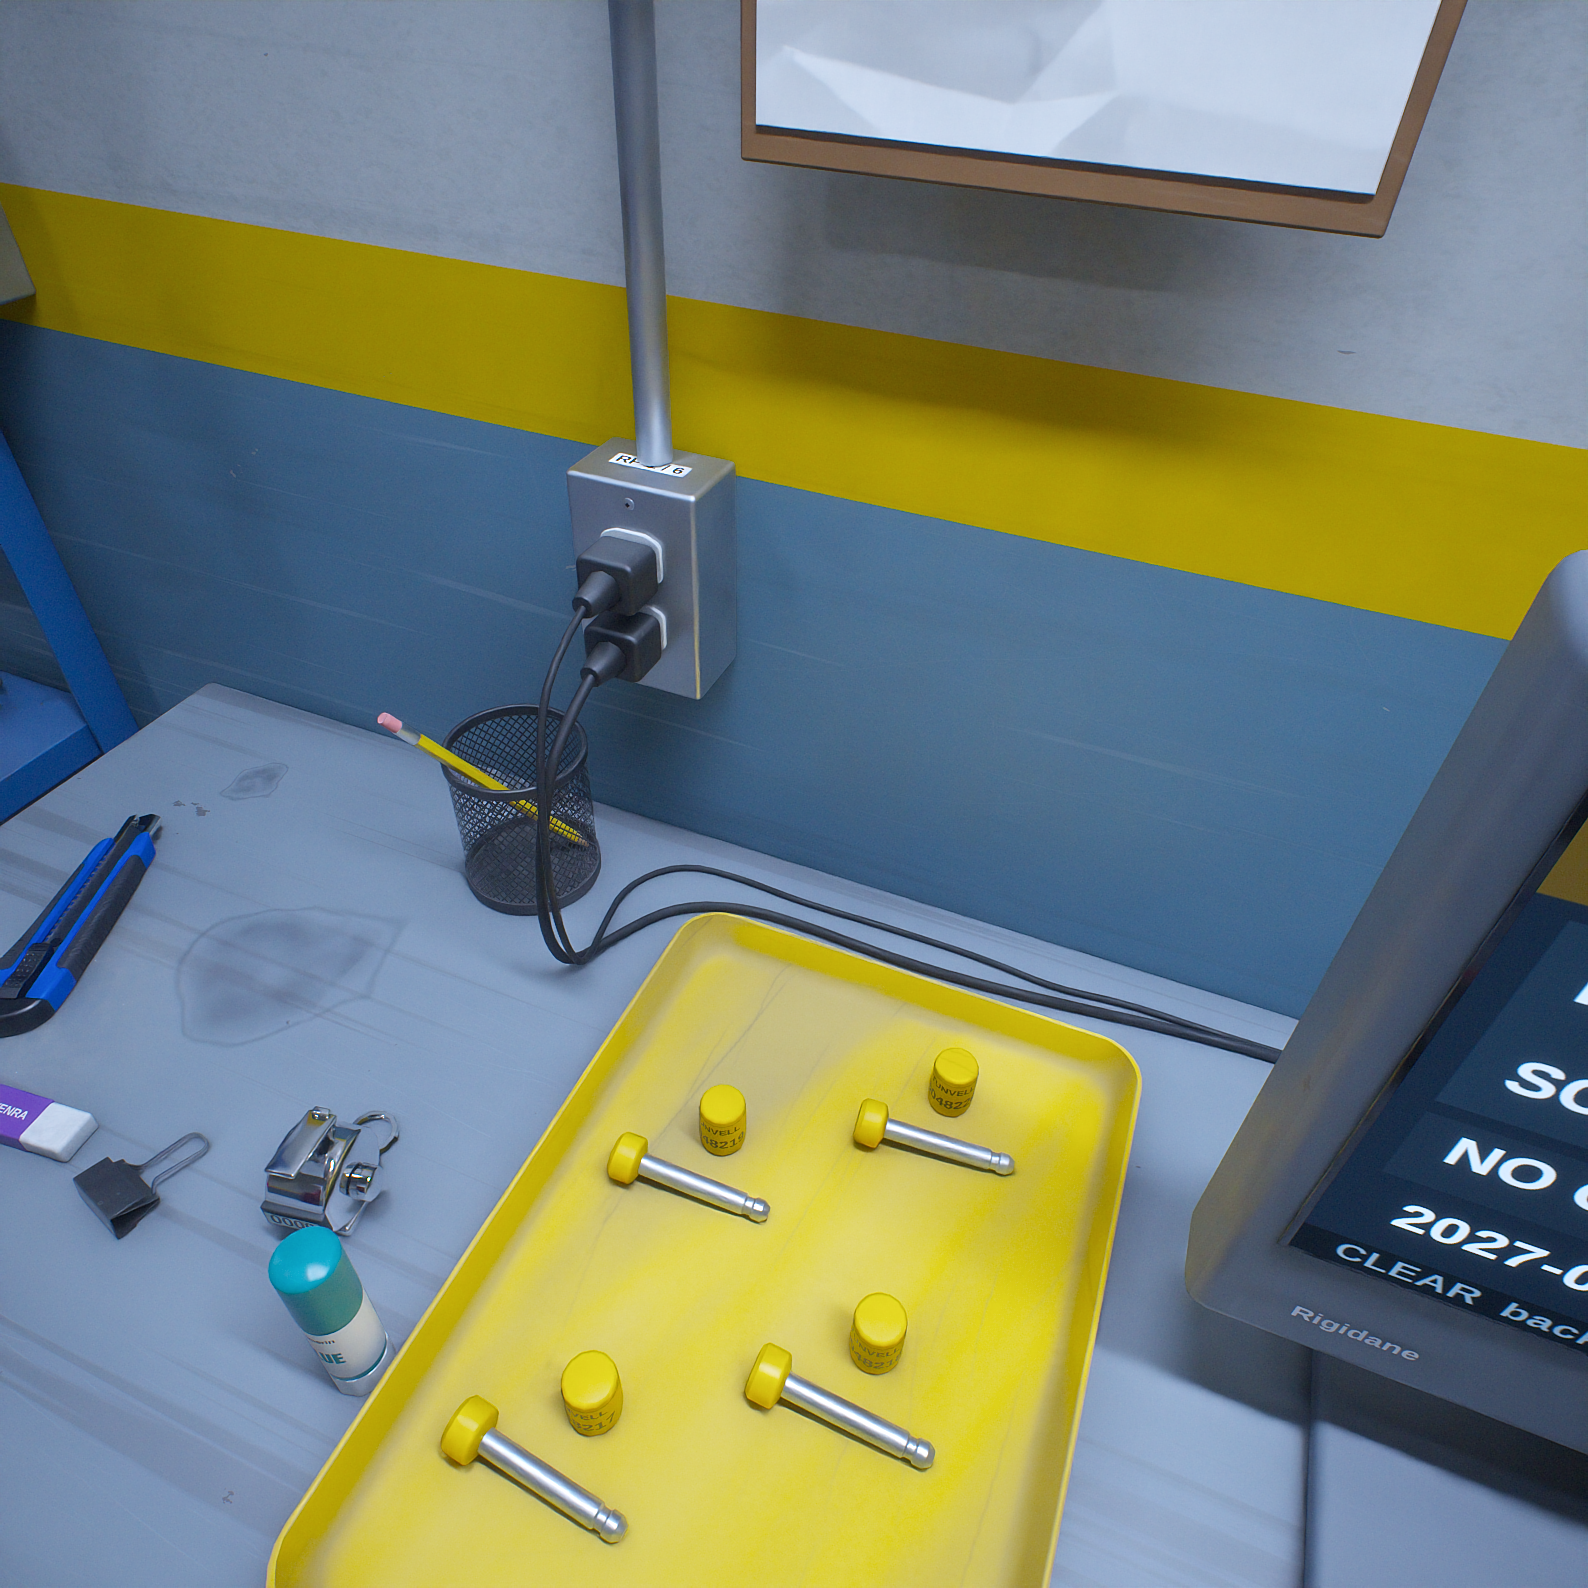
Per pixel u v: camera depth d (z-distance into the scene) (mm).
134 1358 448
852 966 598
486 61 458
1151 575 485
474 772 596
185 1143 523
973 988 613
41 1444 423
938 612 538
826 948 600
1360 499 433
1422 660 462
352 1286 400
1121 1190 496
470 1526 405
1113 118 357
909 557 526
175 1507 409
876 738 603
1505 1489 416
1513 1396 367
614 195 472
